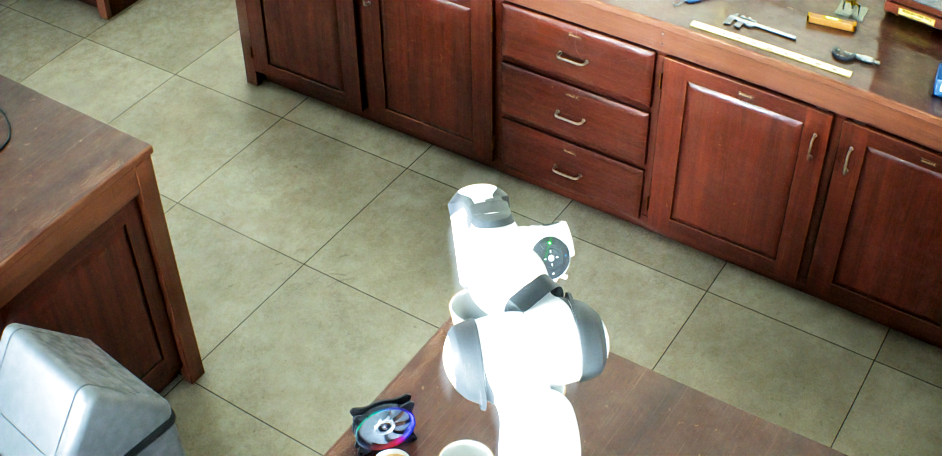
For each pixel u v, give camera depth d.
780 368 3.547
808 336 3.645
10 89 3.151
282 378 3.526
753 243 3.702
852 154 3.290
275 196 4.164
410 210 4.105
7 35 5.039
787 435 2.242
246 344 3.630
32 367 2.454
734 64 3.360
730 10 3.444
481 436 2.251
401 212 4.097
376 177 4.241
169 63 4.820
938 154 3.127
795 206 3.521
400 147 4.372
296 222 4.059
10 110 3.074
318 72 4.395
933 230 3.275
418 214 4.089
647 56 3.505
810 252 3.619
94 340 3.051
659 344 3.628
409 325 3.694
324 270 3.880
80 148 2.938
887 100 3.114
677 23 3.384
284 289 3.813
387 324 3.697
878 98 3.125
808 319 3.701
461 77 3.993
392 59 4.129
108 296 3.042
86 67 4.815
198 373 3.506
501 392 1.500
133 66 4.810
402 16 3.975
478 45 3.862
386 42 4.094
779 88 3.319
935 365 3.540
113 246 2.990
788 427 3.372
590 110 3.760
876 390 3.470
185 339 3.386
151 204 3.036
